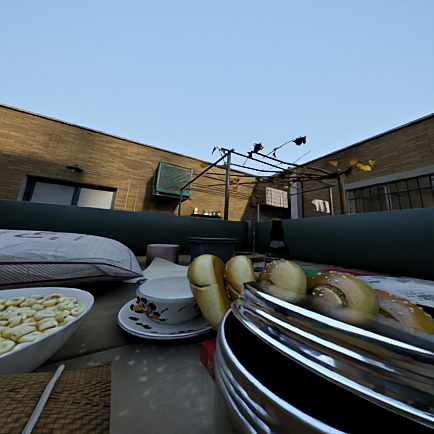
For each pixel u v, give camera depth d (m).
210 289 0.171
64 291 0.194
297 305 0.055
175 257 0.604
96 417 0.064
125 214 0.832
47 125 3.342
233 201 5.403
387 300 0.153
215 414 0.059
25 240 0.280
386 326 0.059
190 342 0.177
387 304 0.146
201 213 4.763
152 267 0.544
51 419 0.054
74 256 0.278
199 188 4.786
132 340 0.179
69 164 3.425
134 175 4.019
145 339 0.184
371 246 0.627
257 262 0.768
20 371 0.099
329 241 0.757
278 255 0.426
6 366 0.090
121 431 0.096
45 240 0.296
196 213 4.580
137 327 0.183
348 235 0.697
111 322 0.211
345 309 0.079
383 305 0.146
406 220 0.559
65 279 0.264
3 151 2.982
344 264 0.693
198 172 4.914
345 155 3.610
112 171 3.797
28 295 0.188
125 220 0.828
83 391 0.071
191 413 0.107
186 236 0.972
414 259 0.531
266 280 0.170
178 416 0.105
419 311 0.139
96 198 3.756
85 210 0.754
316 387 0.096
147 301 0.190
